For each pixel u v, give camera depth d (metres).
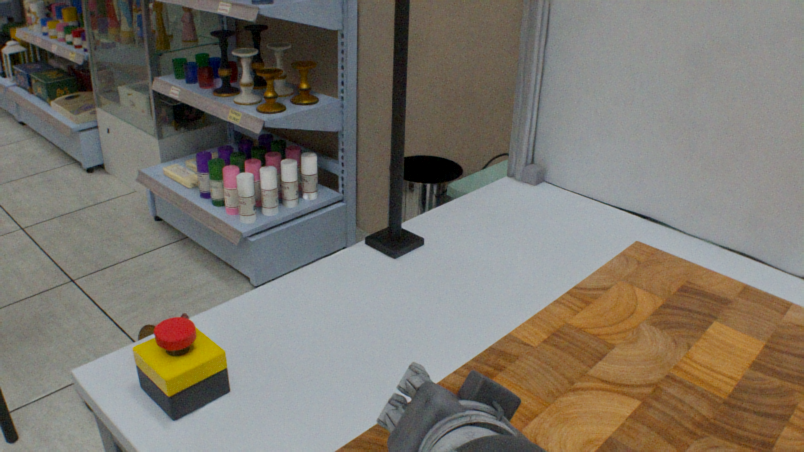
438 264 0.926
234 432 0.636
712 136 0.948
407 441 0.410
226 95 2.160
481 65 1.792
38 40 3.105
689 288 0.878
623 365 0.735
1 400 1.463
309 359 0.739
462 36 1.804
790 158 0.879
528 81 1.104
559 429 0.647
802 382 0.704
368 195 2.288
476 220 1.045
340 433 0.641
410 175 1.954
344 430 0.644
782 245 0.920
